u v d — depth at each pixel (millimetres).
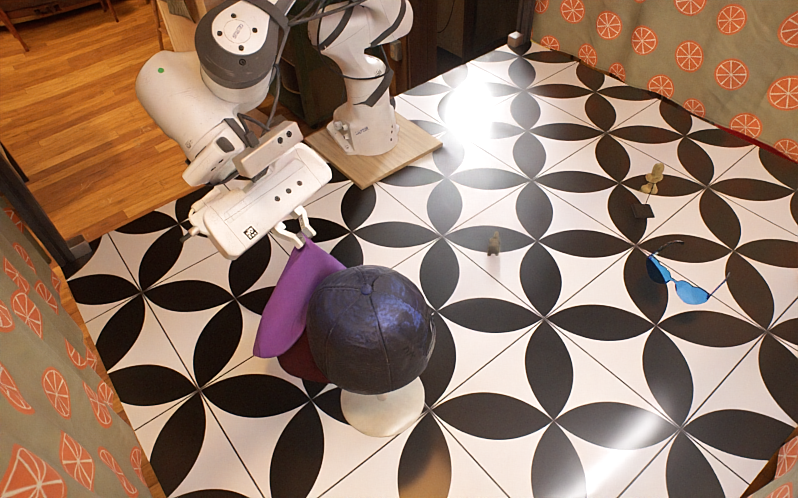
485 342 1038
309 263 775
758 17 1282
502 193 1333
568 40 1770
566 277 1140
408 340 722
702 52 1430
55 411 655
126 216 2598
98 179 2813
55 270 2373
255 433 934
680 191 1307
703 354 996
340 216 1304
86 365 915
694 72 1477
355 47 1222
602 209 1276
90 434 738
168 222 1319
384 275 745
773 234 1195
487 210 1294
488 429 919
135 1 4508
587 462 871
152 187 2741
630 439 893
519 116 1559
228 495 862
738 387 945
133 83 3506
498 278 1146
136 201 2672
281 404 970
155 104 690
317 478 876
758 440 879
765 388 941
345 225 1282
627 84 1652
